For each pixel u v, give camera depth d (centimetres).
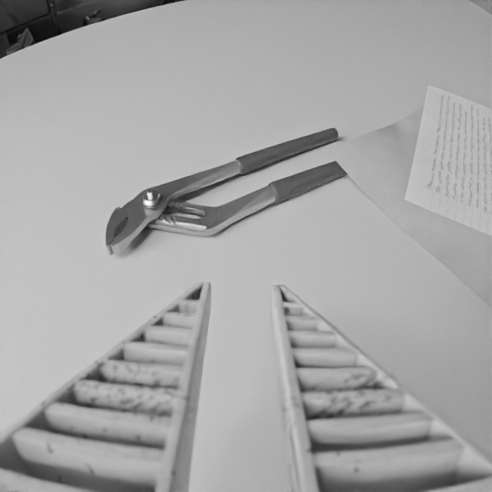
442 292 26.1
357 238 29.2
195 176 31.6
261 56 47.6
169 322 11.2
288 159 34.8
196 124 38.7
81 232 30.7
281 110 39.6
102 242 29.9
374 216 30.5
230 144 36.4
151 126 39.0
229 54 48.3
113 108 41.8
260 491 19.2
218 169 32.1
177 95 42.4
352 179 33.1
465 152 35.3
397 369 23.0
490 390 21.4
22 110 44.3
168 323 11.2
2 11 130.3
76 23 249.6
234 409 22.1
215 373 23.4
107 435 7.1
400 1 64.0
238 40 51.0
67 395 7.6
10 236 30.9
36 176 35.5
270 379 23.1
